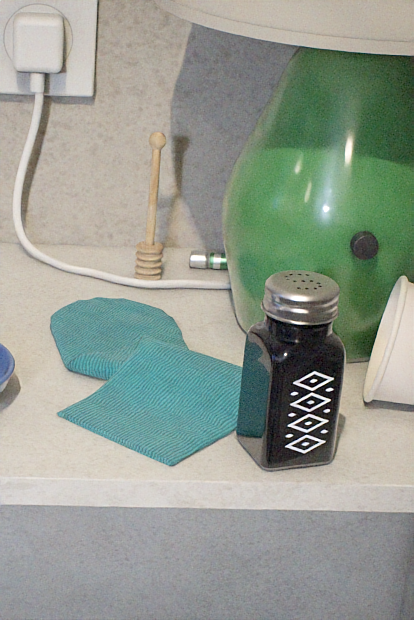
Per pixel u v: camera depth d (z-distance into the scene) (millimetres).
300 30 754
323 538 1192
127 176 1067
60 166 1062
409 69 853
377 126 844
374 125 844
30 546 1186
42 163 1061
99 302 976
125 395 844
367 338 895
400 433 826
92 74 1021
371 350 903
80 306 968
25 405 838
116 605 1216
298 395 757
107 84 1035
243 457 792
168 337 928
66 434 808
